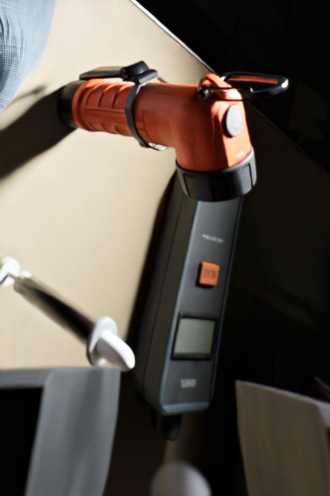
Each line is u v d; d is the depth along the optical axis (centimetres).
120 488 32.8
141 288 35.0
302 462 11.2
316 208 55.1
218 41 180.8
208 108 21.7
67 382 11.5
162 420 32.9
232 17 189.0
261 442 13.4
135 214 35.2
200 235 35.7
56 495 11.4
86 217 32.0
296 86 187.5
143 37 37.4
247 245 44.8
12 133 28.7
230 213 38.6
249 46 196.0
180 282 33.7
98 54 33.9
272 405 12.6
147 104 24.6
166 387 32.0
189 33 168.6
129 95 25.6
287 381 38.8
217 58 179.3
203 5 176.0
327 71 246.2
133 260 34.7
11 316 27.9
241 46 191.8
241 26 193.1
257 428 13.7
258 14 203.3
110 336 20.5
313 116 195.2
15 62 26.4
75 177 31.6
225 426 40.2
